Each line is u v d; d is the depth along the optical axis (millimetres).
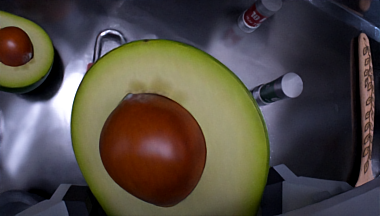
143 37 283
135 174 72
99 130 96
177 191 76
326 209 54
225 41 307
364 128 294
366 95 311
